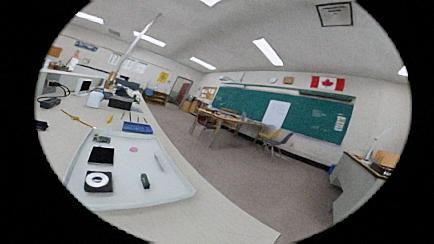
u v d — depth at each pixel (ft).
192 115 17.761
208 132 10.107
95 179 0.249
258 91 12.232
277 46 7.006
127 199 0.260
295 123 8.670
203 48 10.708
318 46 5.177
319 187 3.381
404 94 2.749
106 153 0.472
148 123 1.412
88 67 4.245
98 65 10.227
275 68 10.867
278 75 11.113
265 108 11.071
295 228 1.180
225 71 17.000
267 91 11.474
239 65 13.066
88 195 0.169
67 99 0.838
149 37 9.500
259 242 0.166
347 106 6.086
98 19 5.075
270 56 8.472
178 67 18.318
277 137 9.363
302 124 8.241
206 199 0.435
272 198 2.632
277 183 3.709
